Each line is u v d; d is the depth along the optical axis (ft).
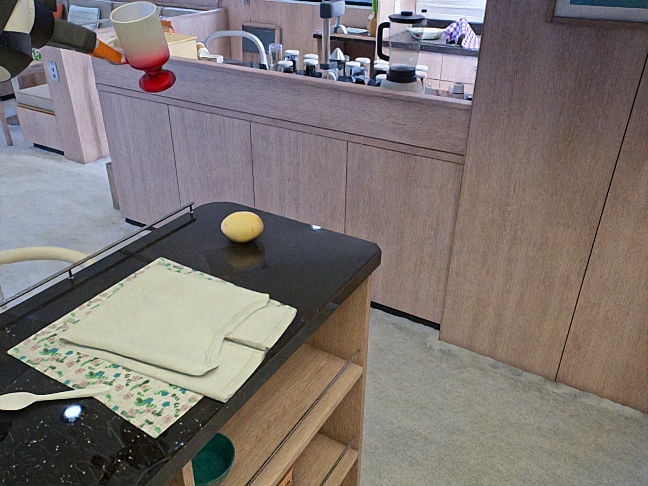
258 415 3.826
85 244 10.427
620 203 6.045
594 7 5.405
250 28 16.516
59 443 2.384
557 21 5.585
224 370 2.746
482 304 7.458
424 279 7.971
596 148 5.937
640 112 5.596
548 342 7.192
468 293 7.498
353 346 4.213
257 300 3.232
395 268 8.153
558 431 6.676
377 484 6.020
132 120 9.733
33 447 2.366
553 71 5.839
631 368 6.768
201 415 2.520
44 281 3.304
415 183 7.399
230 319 3.082
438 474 6.137
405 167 7.376
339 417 4.645
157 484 2.294
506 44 5.962
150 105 9.349
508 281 7.118
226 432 3.698
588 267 6.515
